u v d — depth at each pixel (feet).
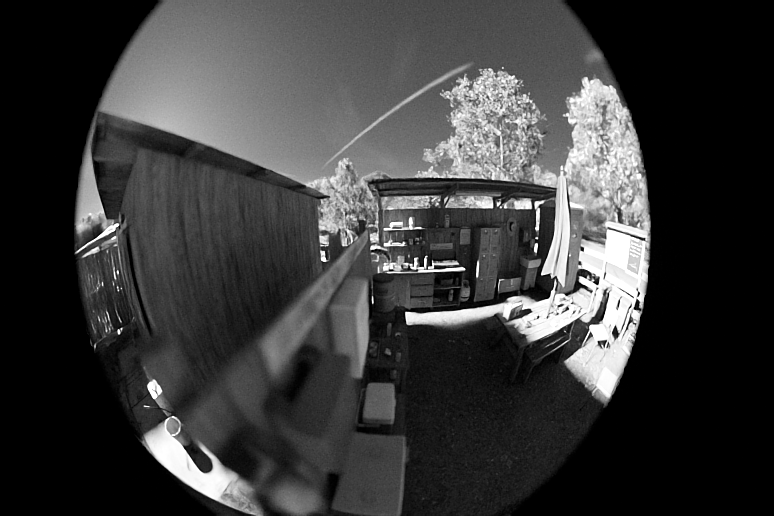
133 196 1.240
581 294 6.622
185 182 2.666
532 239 11.059
